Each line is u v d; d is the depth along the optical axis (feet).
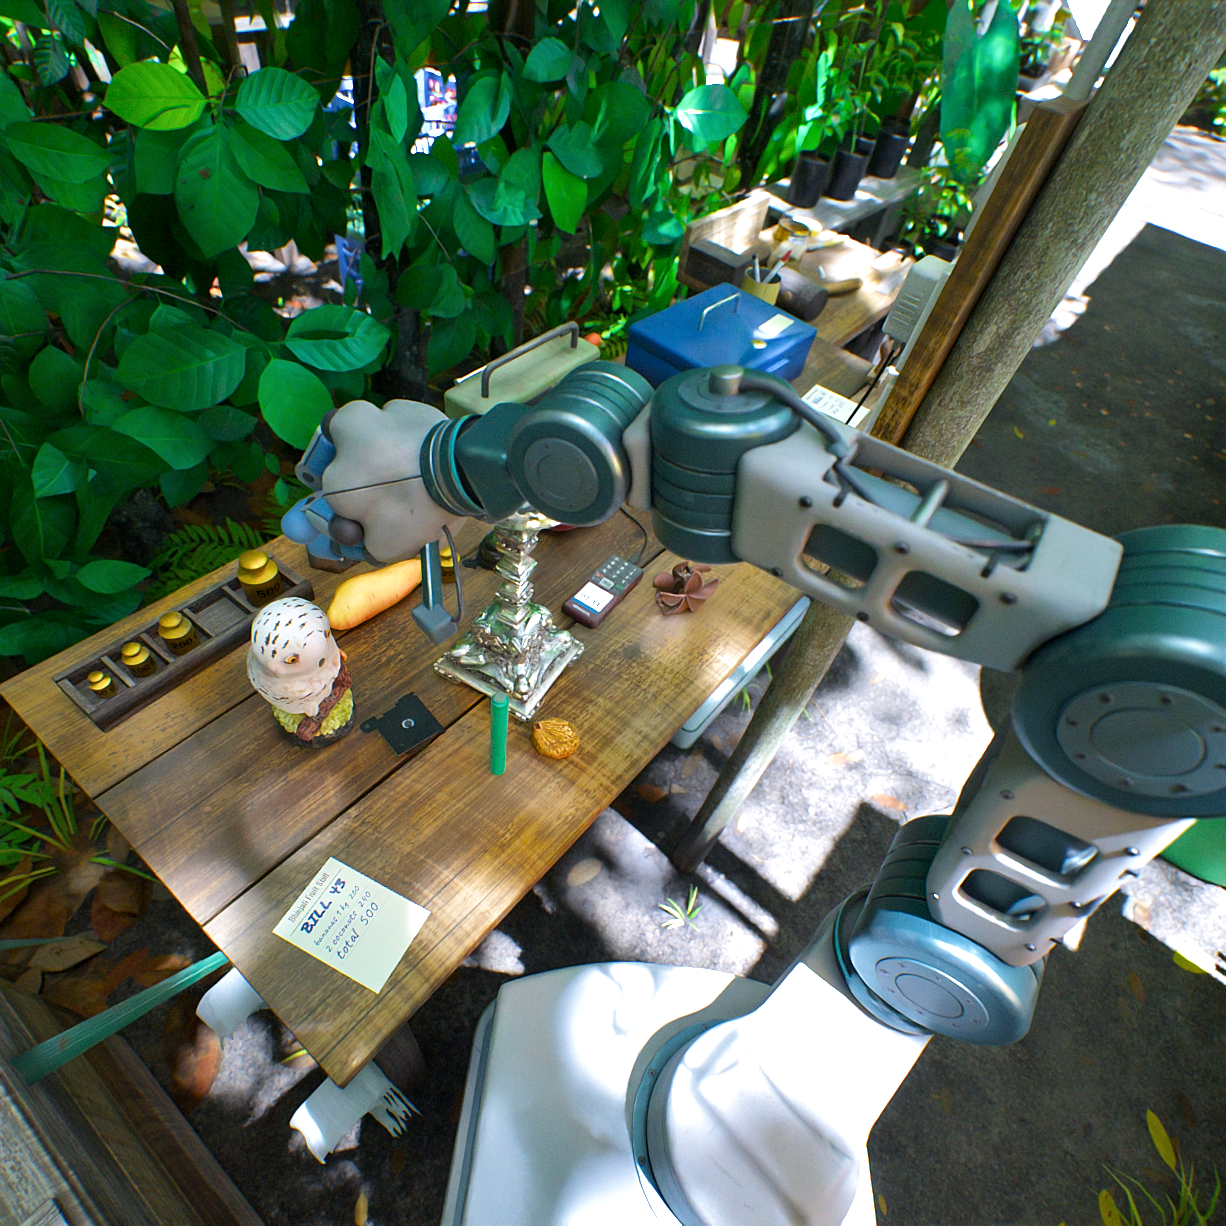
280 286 8.645
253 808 2.050
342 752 2.195
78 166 2.990
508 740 2.299
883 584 1.032
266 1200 3.450
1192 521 8.155
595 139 5.508
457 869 2.020
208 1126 3.595
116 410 3.737
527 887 2.042
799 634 2.848
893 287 6.070
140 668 2.194
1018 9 12.949
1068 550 0.962
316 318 3.737
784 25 7.890
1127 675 0.859
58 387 3.804
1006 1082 4.217
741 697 5.714
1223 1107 4.292
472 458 1.277
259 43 14.043
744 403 1.068
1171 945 4.896
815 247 6.337
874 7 8.542
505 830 2.110
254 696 2.274
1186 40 1.330
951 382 1.931
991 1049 4.320
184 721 2.189
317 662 1.855
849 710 5.787
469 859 2.042
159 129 3.191
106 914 4.122
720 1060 1.610
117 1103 2.830
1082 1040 4.424
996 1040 1.461
